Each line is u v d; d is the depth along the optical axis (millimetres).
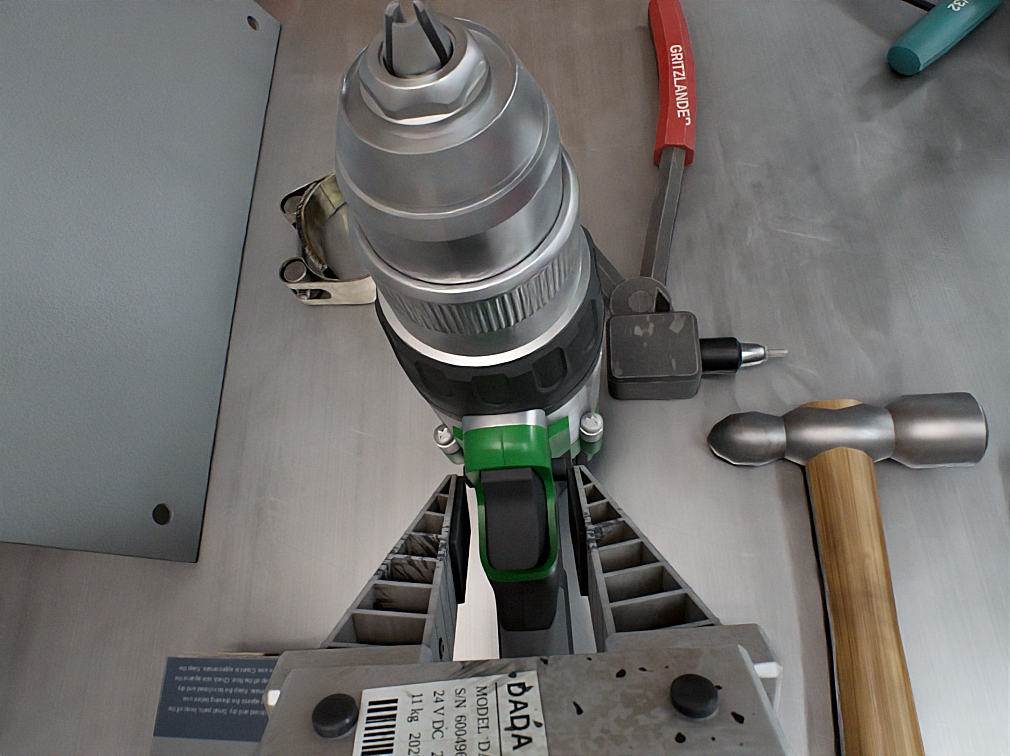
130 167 318
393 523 289
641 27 381
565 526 275
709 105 349
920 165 311
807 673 237
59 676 288
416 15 85
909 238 297
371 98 91
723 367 274
